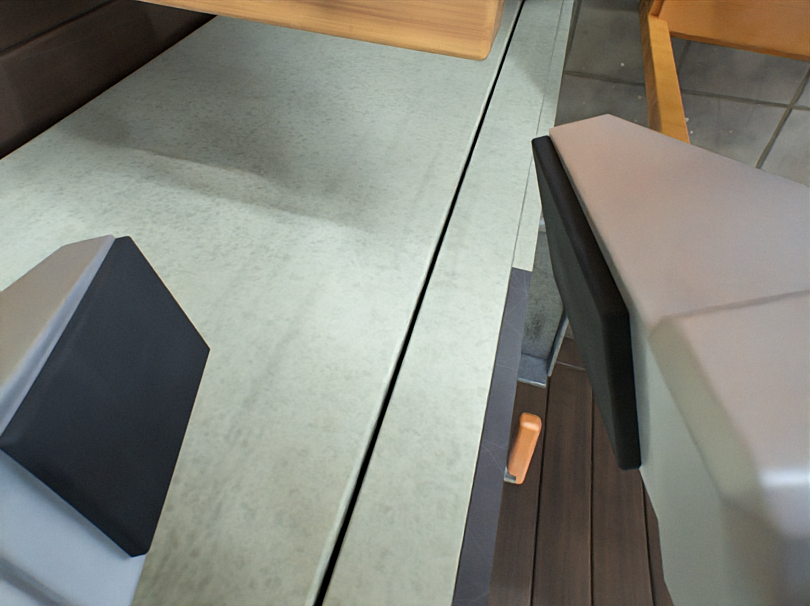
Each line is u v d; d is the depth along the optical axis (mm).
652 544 1212
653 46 850
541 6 718
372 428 274
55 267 67
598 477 1308
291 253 357
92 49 504
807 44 905
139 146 436
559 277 68
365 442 266
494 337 318
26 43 445
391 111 498
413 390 290
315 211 389
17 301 63
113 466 59
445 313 329
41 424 52
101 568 58
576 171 55
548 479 1297
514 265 362
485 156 456
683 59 1108
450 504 249
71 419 55
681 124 681
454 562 232
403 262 356
